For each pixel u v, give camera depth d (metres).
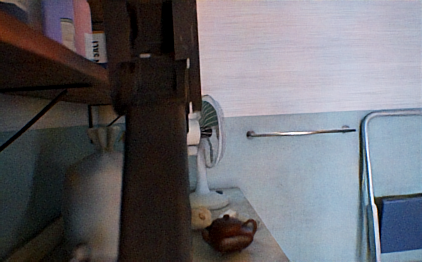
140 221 0.222
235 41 1.268
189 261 0.214
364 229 1.373
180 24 0.276
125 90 0.272
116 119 1.142
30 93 0.624
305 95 1.306
